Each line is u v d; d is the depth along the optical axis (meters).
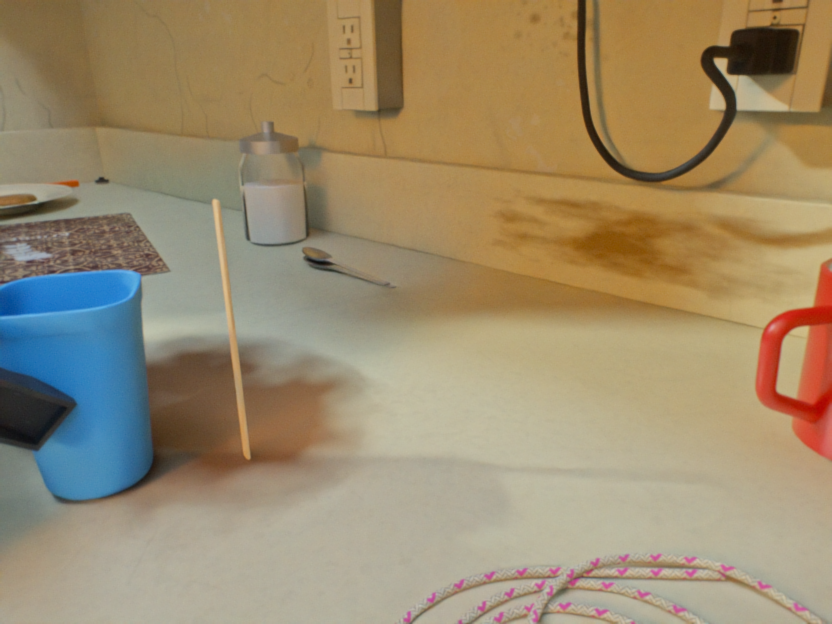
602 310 0.571
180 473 0.351
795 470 0.344
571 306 0.582
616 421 0.394
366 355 0.491
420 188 0.735
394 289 0.636
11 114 1.188
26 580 0.280
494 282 0.651
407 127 0.753
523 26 0.621
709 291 0.545
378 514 0.316
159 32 1.063
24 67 1.186
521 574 0.273
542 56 0.616
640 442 0.372
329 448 0.371
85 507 0.326
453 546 0.294
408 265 0.712
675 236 0.552
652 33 0.544
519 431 0.385
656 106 0.557
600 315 0.560
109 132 1.235
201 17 0.973
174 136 1.076
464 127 0.698
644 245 0.573
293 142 0.775
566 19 0.591
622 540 0.296
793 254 0.495
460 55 0.678
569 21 0.589
